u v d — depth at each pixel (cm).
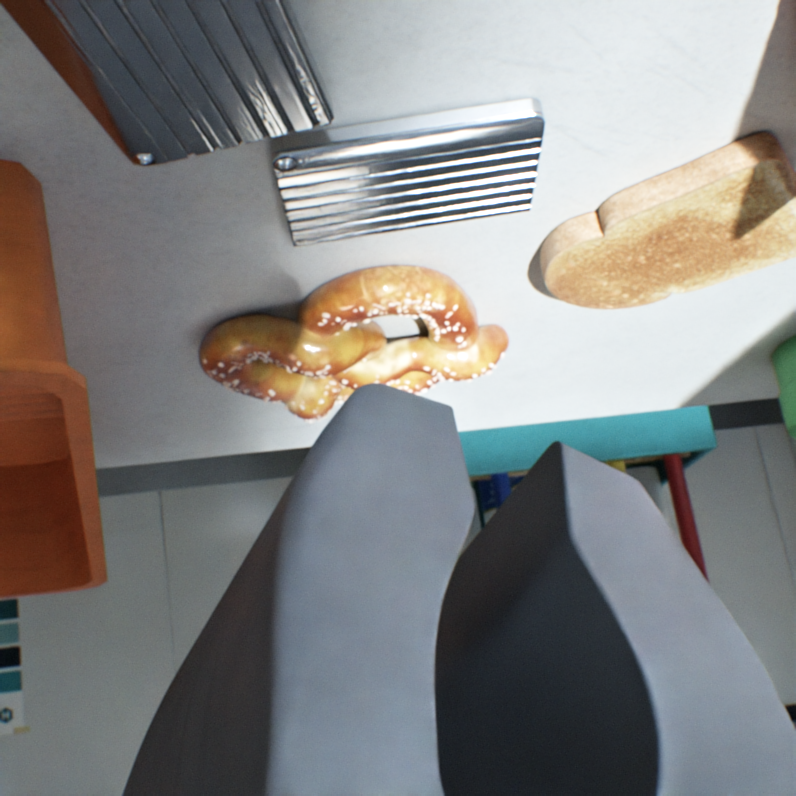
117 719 322.8
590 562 15.0
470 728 17.0
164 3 30.2
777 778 13.4
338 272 50.1
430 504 14.5
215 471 350.1
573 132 41.6
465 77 37.2
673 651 14.3
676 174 45.2
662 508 203.1
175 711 15.8
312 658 11.7
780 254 52.6
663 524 16.8
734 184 44.9
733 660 14.8
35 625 328.1
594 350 65.3
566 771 14.7
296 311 53.5
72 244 44.0
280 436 72.2
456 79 37.3
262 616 12.7
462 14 34.1
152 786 15.4
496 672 16.5
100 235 43.7
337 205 42.2
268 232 45.5
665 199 45.3
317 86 35.1
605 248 49.0
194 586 338.0
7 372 33.9
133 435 67.6
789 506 372.5
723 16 36.1
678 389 75.5
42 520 67.8
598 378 70.5
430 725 11.7
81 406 37.7
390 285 49.3
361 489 14.2
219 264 47.6
